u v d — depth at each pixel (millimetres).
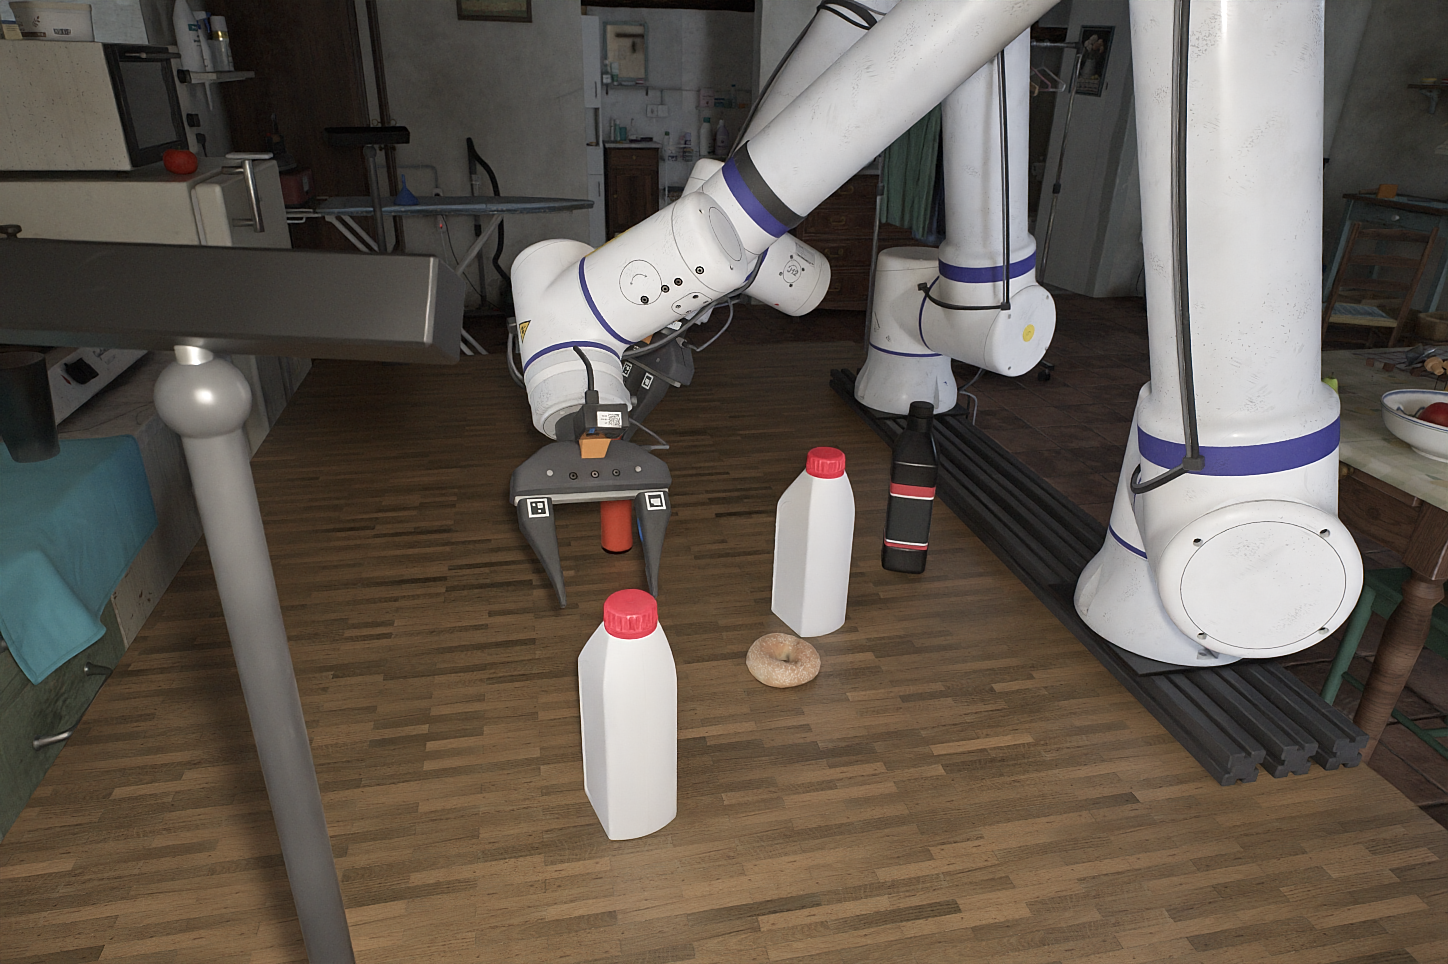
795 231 5385
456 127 5192
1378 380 2199
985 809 865
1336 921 759
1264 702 959
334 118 4028
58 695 1212
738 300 1336
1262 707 952
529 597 1189
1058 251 6676
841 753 931
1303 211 695
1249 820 860
